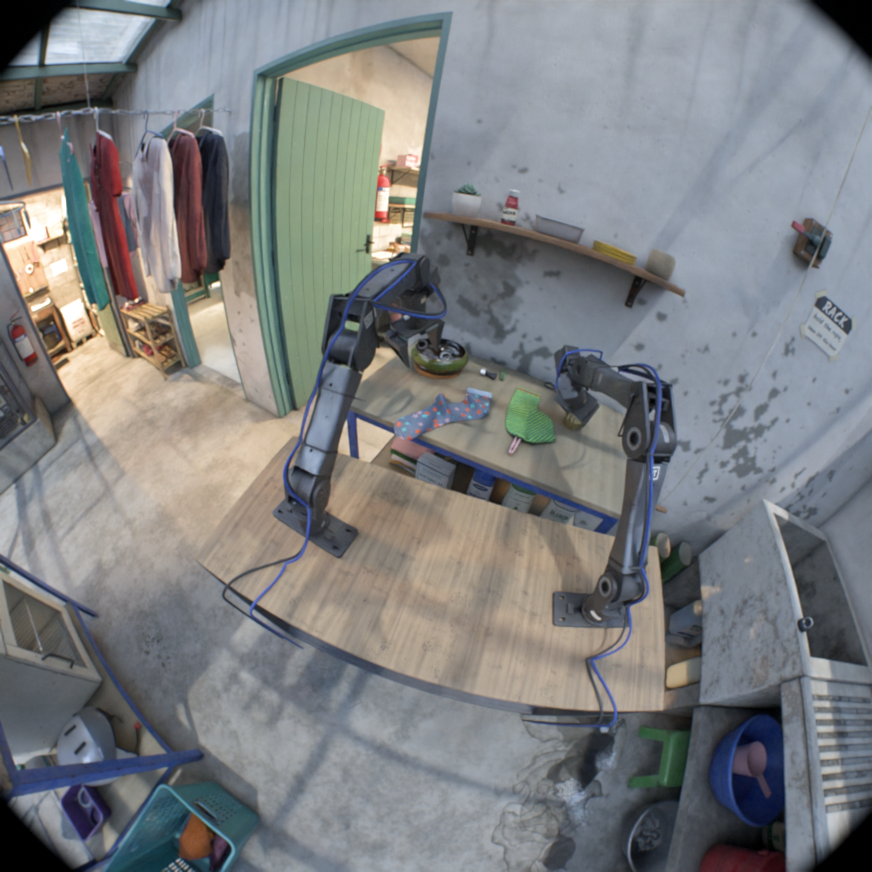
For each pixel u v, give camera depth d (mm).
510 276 879
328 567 540
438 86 537
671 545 1205
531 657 454
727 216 460
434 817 527
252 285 1332
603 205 627
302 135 967
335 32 423
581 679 418
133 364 2215
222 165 750
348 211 1601
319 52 506
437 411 820
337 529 595
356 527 617
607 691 392
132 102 646
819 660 289
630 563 431
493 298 947
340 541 577
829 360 457
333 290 1861
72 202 366
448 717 858
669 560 1161
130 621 774
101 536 992
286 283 1457
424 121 1905
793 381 577
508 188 705
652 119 398
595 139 510
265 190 1041
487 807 565
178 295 1800
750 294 544
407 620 489
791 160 248
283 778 549
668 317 727
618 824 435
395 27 400
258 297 1367
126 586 880
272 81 641
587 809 517
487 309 979
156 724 510
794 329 502
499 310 964
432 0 310
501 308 957
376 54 1024
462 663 440
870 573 352
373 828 466
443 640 469
